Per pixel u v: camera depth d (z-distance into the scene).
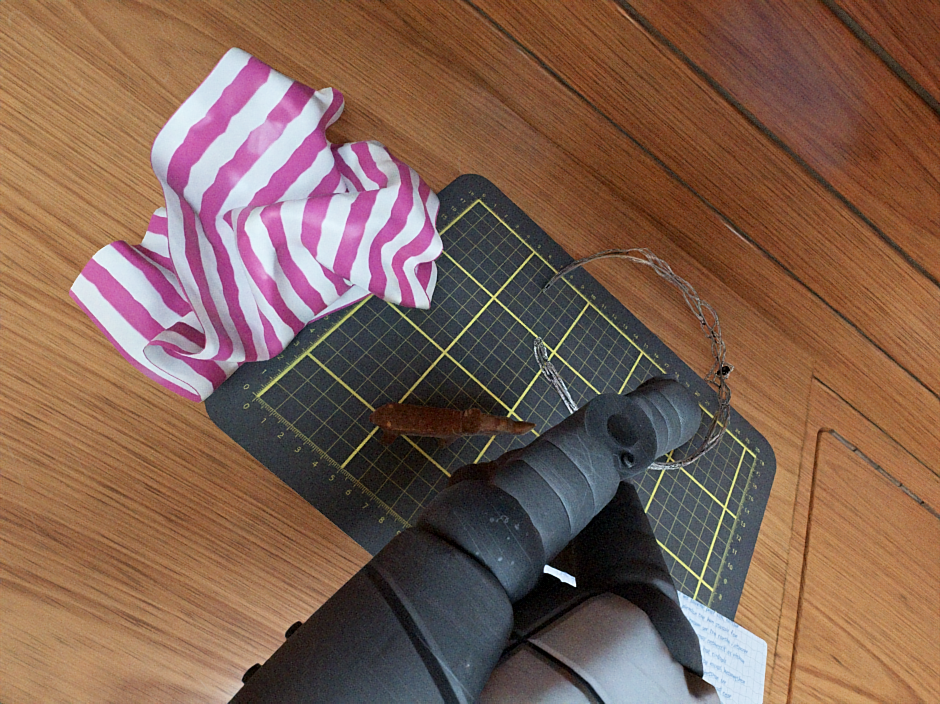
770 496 0.300
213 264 0.181
